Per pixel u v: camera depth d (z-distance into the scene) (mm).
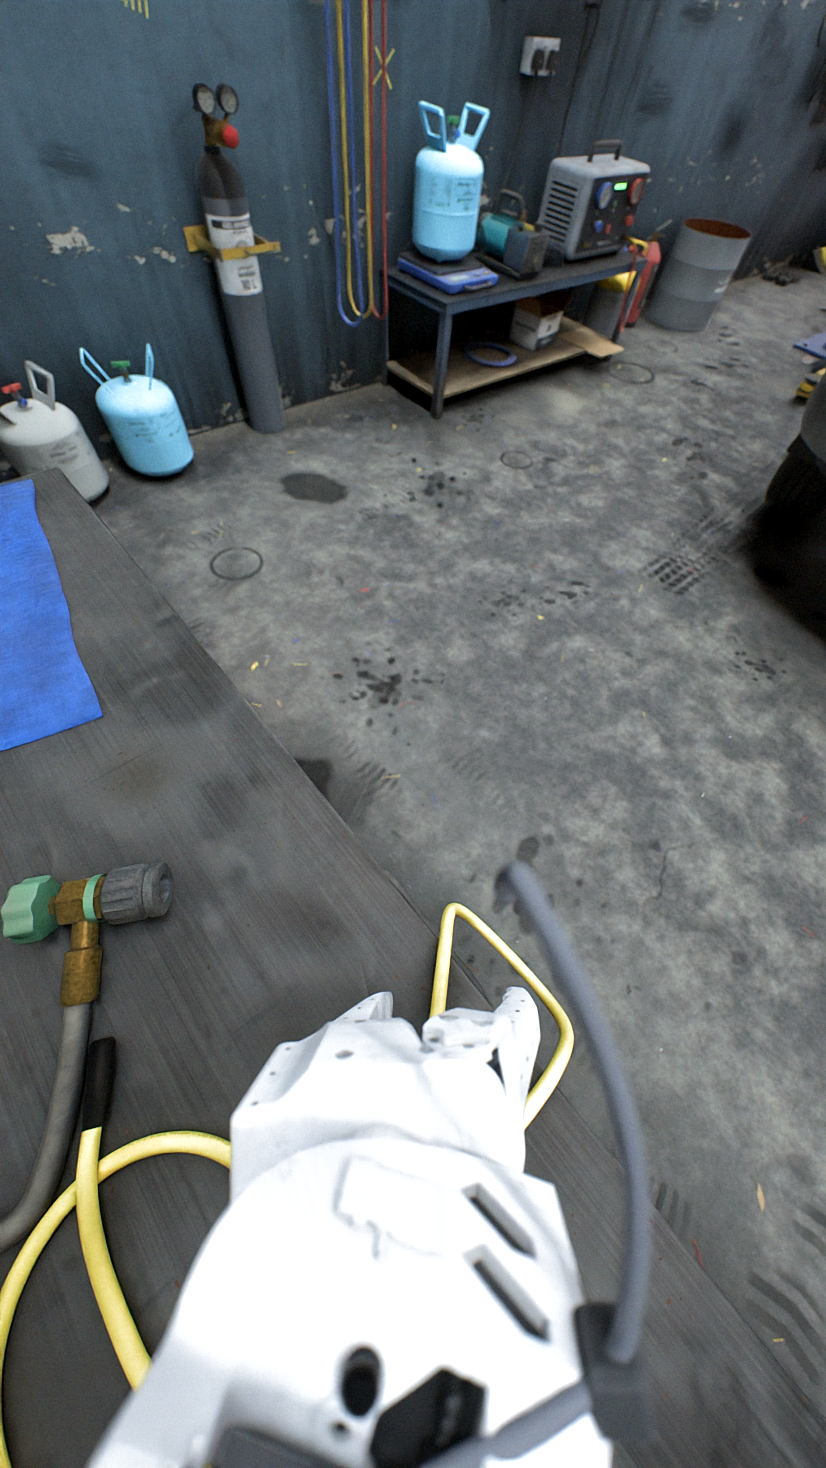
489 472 2046
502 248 2017
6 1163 196
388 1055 122
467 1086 114
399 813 1199
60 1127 196
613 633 1590
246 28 1343
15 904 221
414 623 1547
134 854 264
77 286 1496
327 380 2223
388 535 1772
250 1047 222
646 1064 957
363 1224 83
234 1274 76
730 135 2679
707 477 2157
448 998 239
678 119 2403
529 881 59
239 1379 67
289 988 236
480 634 1543
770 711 1464
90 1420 164
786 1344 770
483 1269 85
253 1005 231
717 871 1181
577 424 2327
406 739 1314
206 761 297
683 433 2359
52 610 351
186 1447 55
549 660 1506
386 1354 71
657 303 3064
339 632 1502
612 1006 1007
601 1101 920
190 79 1345
